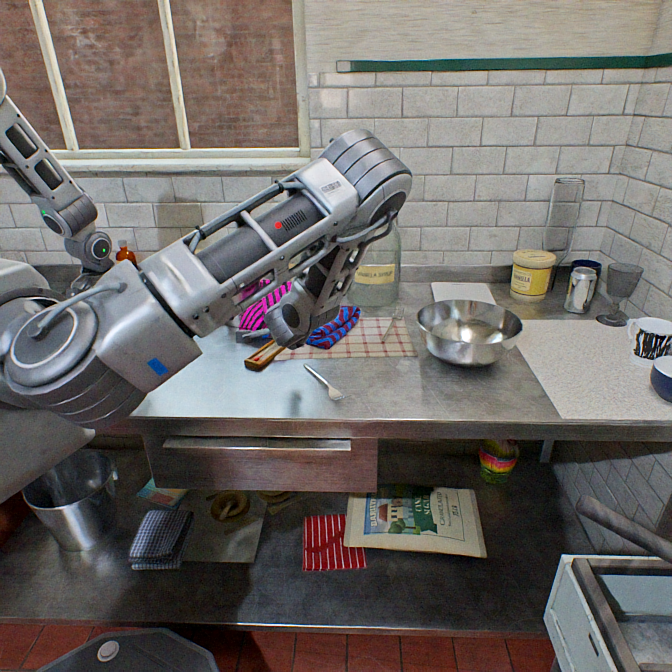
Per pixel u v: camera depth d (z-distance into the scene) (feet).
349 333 3.949
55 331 1.359
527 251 4.555
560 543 4.776
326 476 3.159
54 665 3.626
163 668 3.598
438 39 4.044
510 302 4.504
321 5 3.963
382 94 4.244
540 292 4.450
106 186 4.706
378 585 4.390
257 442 2.972
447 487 5.475
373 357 3.589
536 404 3.022
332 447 2.921
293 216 1.630
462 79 4.167
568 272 4.889
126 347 1.382
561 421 2.865
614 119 4.268
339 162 1.682
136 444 6.232
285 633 4.652
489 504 5.241
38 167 2.703
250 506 5.253
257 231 1.588
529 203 4.634
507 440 5.331
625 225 4.357
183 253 1.503
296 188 1.725
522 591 4.321
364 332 3.963
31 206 4.826
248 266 1.580
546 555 4.654
